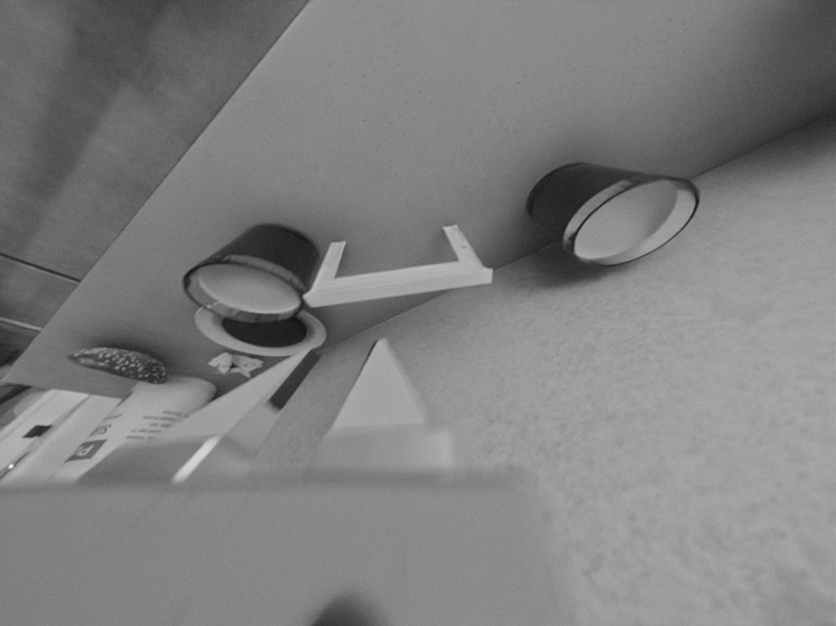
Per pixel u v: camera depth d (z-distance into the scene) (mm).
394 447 50
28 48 672
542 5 151
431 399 248
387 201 238
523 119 196
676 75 183
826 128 208
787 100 201
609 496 141
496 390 217
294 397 391
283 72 164
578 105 192
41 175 901
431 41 159
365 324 388
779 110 206
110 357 335
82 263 1196
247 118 181
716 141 221
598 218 187
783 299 154
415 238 273
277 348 400
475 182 231
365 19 149
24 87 727
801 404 125
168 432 70
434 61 166
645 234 203
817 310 143
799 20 166
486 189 237
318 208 237
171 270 278
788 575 100
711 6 157
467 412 219
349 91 174
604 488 144
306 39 154
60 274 1240
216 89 765
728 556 110
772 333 147
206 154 196
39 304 1371
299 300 229
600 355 190
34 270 1203
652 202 181
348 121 187
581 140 211
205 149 193
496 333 257
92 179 925
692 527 119
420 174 221
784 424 124
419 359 294
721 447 130
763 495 115
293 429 339
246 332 350
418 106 184
